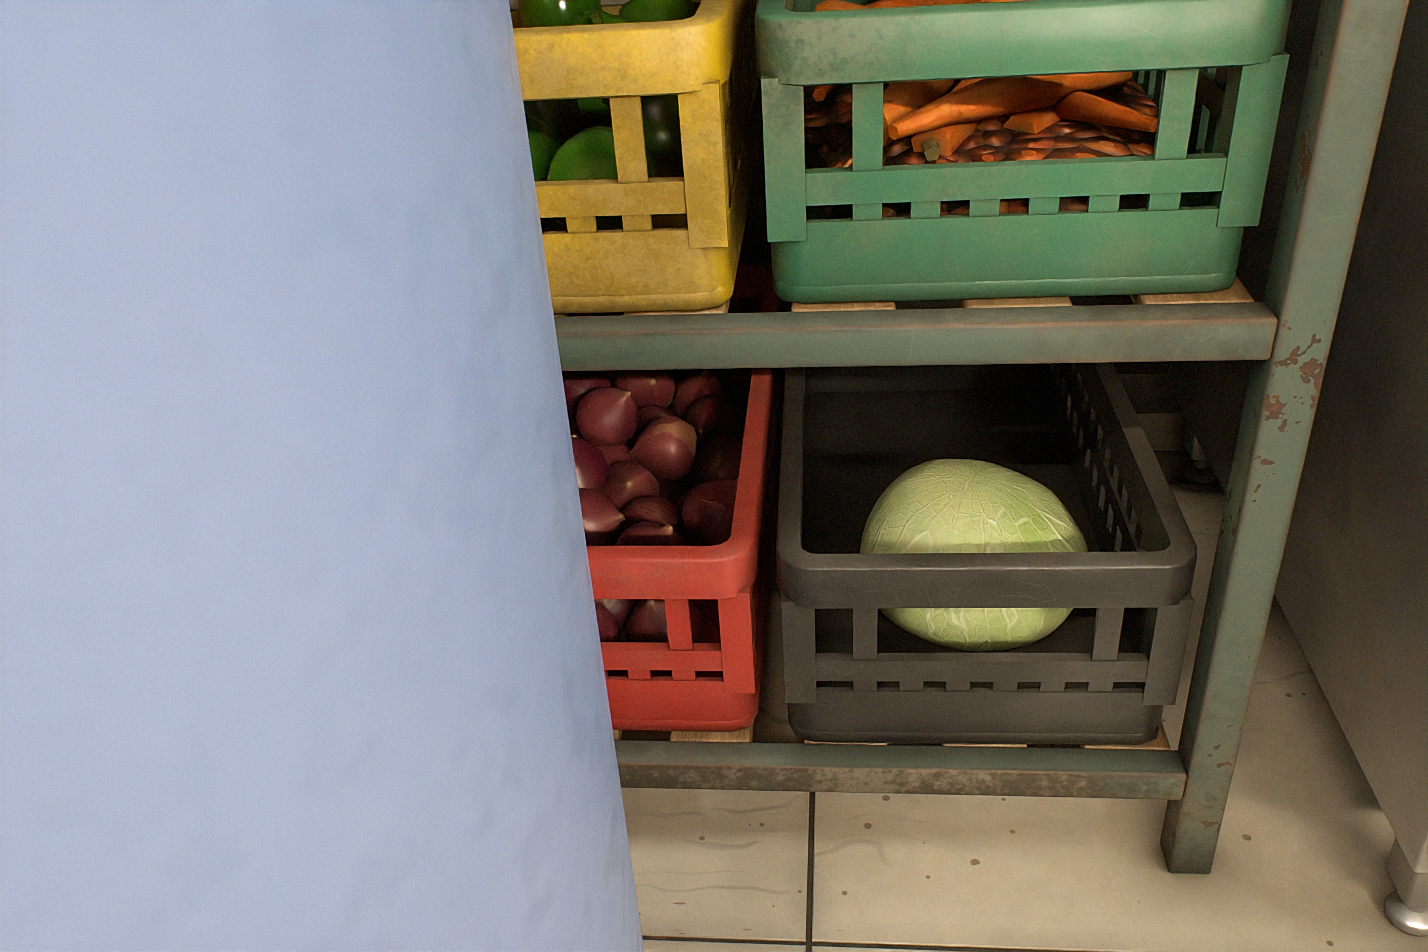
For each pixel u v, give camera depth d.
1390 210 0.776
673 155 0.787
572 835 0.381
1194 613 1.125
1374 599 0.804
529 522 0.327
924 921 0.857
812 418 1.253
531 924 0.356
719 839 0.932
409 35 0.245
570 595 0.371
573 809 0.380
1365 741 0.819
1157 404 1.338
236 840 0.245
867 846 0.917
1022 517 0.877
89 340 0.193
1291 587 0.952
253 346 0.218
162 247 0.198
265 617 0.236
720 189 0.662
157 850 0.232
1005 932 0.845
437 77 0.258
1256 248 1.027
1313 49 0.599
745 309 1.324
